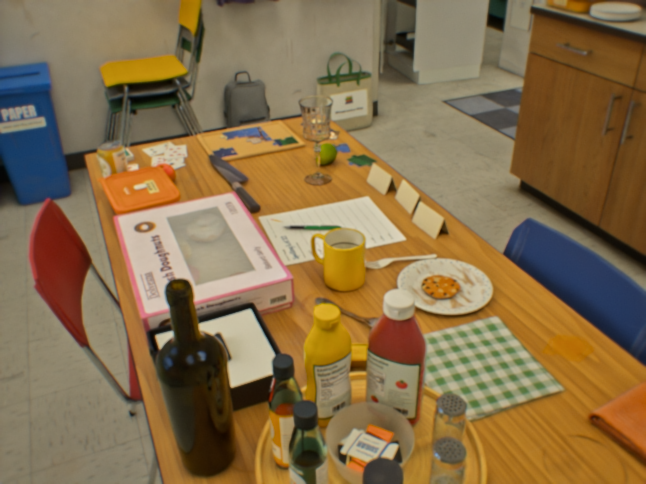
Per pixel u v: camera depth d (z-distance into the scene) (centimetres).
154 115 347.9
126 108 297.1
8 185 329.2
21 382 201.7
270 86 367.5
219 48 344.3
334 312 76.9
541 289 115.9
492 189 311.7
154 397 94.6
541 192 298.0
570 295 120.4
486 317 109.2
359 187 154.2
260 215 143.1
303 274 122.1
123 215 130.7
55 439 181.1
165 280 109.6
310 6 353.6
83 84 324.7
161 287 107.8
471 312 110.5
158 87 305.0
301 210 144.3
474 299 113.2
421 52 448.3
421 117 401.9
